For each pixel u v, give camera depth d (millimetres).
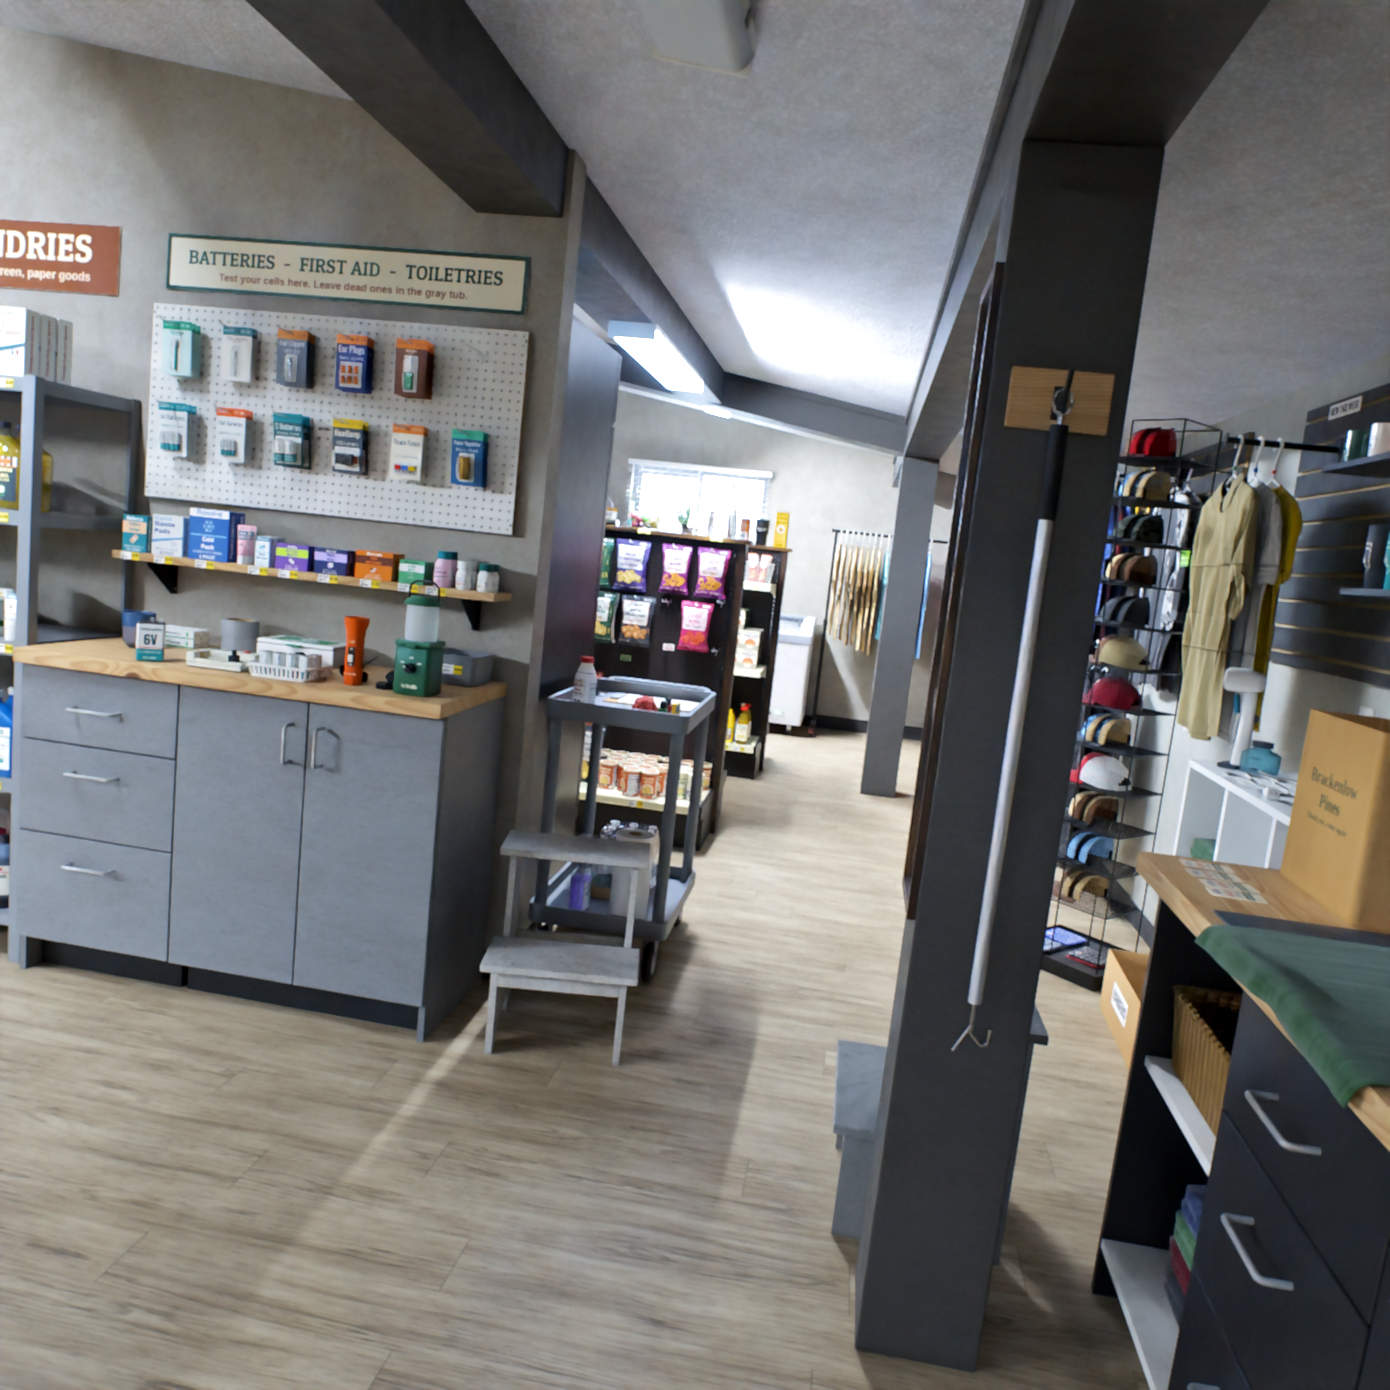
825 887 4507
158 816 2803
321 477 3103
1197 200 2174
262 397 3102
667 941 3694
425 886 2713
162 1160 2165
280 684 2678
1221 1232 1452
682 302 4602
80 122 3119
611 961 2817
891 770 6399
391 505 3081
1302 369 3142
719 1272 2016
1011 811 1709
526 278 2970
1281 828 2241
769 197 2889
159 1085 2440
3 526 3300
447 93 2166
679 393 6067
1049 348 1623
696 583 5069
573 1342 1798
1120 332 1606
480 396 3007
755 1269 2036
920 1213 1805
